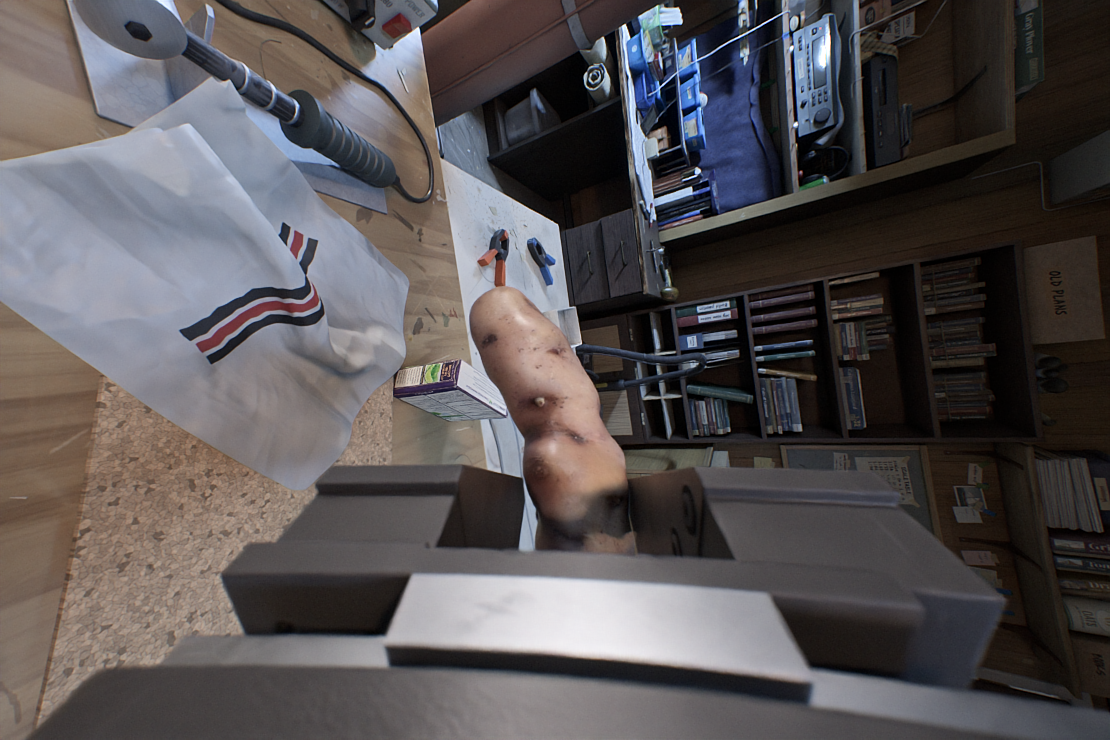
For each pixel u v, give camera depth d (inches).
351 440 12.55
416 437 15.19
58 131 8.32
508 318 6.32
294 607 2.14
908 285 76.64
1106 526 73.88
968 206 79.56
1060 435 77.68
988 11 68.91
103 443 8.08
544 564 1.97
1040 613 77.22
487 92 21.11
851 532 2.24
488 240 22.91
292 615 2.17
